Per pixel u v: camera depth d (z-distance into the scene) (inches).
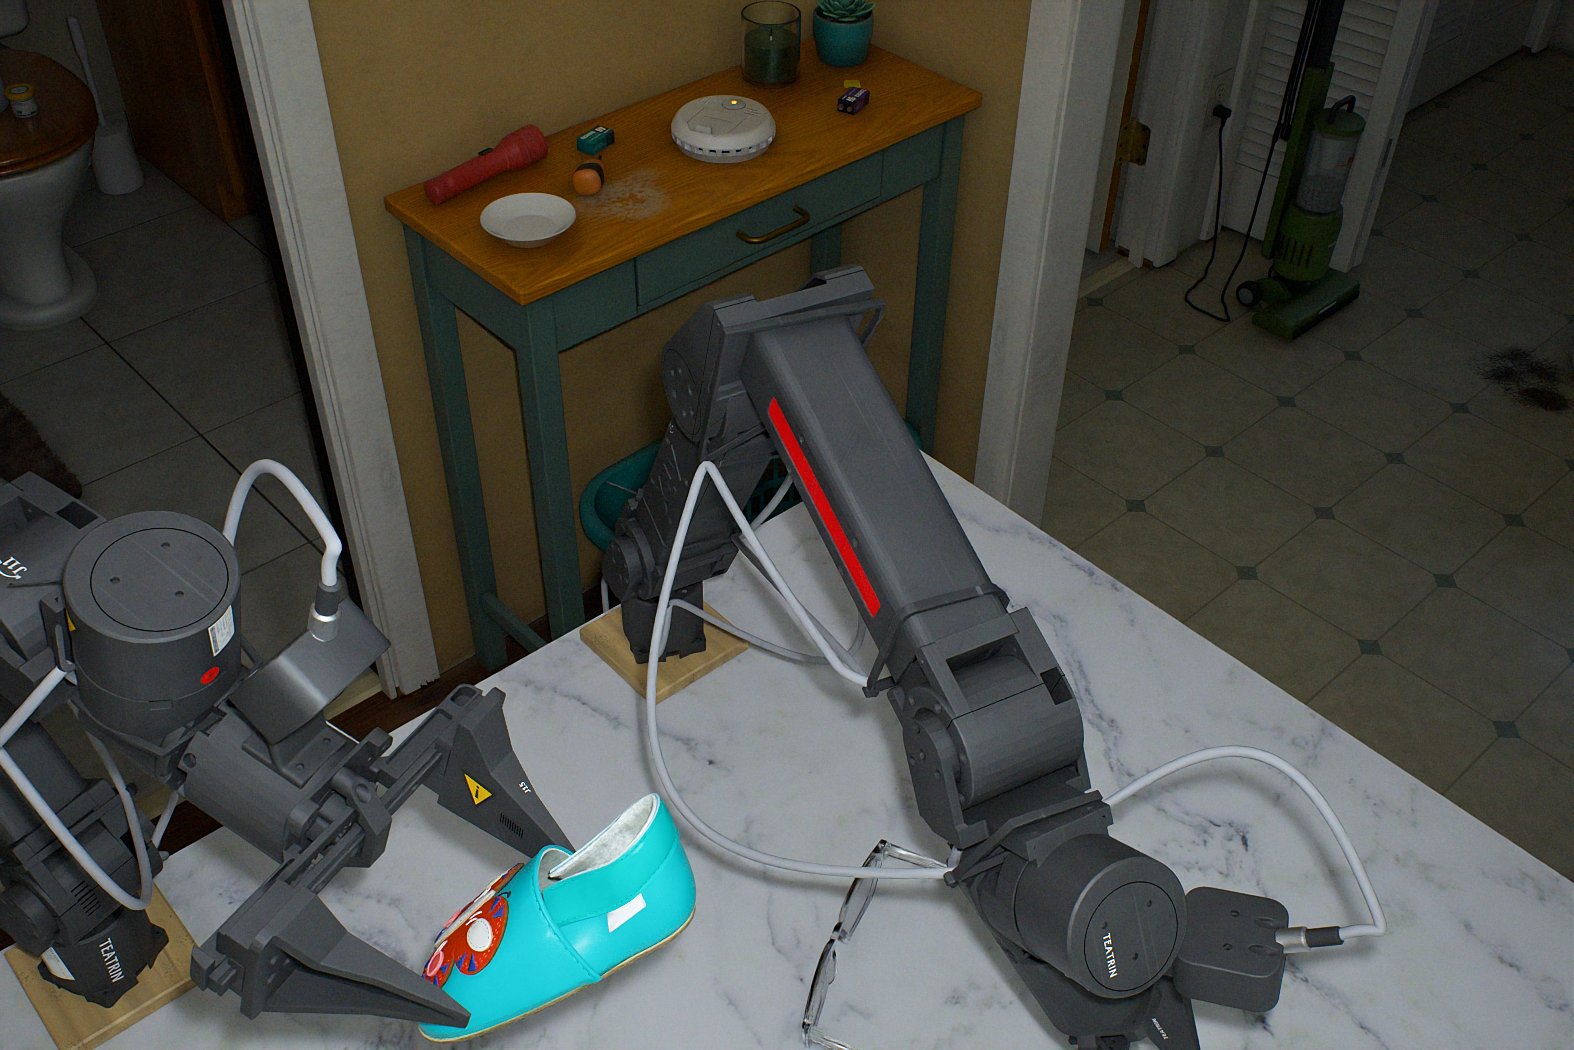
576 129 77.63
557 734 43.51
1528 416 113.56
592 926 23.46
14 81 112.98
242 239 129.62
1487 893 39.92
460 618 90.95
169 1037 36.22
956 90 81.71
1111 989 25.61
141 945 36.44
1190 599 98.13
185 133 129.39
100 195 134.82
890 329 96.80
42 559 24.95
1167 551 101.57
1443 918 39.31
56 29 131.20
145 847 31.68
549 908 23.72
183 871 39.78
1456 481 107.64
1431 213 136.20
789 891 39.61
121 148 132.84
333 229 70.87
